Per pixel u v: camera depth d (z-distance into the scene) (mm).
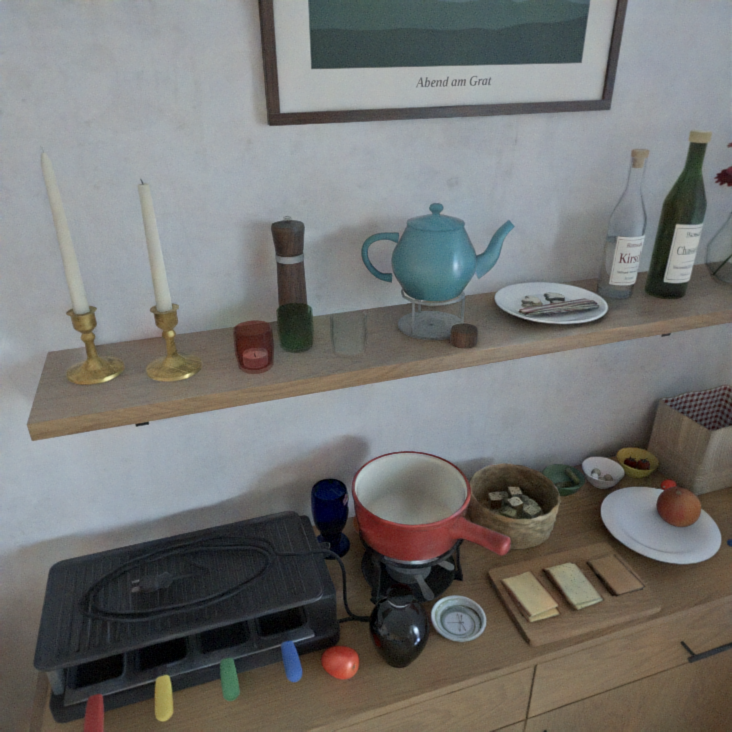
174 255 999
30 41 818
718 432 1320
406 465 1210
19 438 1053
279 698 974
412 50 962
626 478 1456
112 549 1097
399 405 1276
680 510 1249
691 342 1465
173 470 1175
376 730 982
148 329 1040
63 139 879
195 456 1177
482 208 1136
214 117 928
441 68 988
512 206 1154
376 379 951
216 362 962
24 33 813
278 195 1009
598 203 1210
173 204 964
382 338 1034
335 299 1124
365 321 1098
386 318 1109
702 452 1339
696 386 1540
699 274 1301
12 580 1171
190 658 995
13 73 828
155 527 1220
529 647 1052
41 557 1169
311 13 895
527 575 1154
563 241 1224
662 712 1272
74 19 823
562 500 1389
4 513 1105
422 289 981
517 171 1125
